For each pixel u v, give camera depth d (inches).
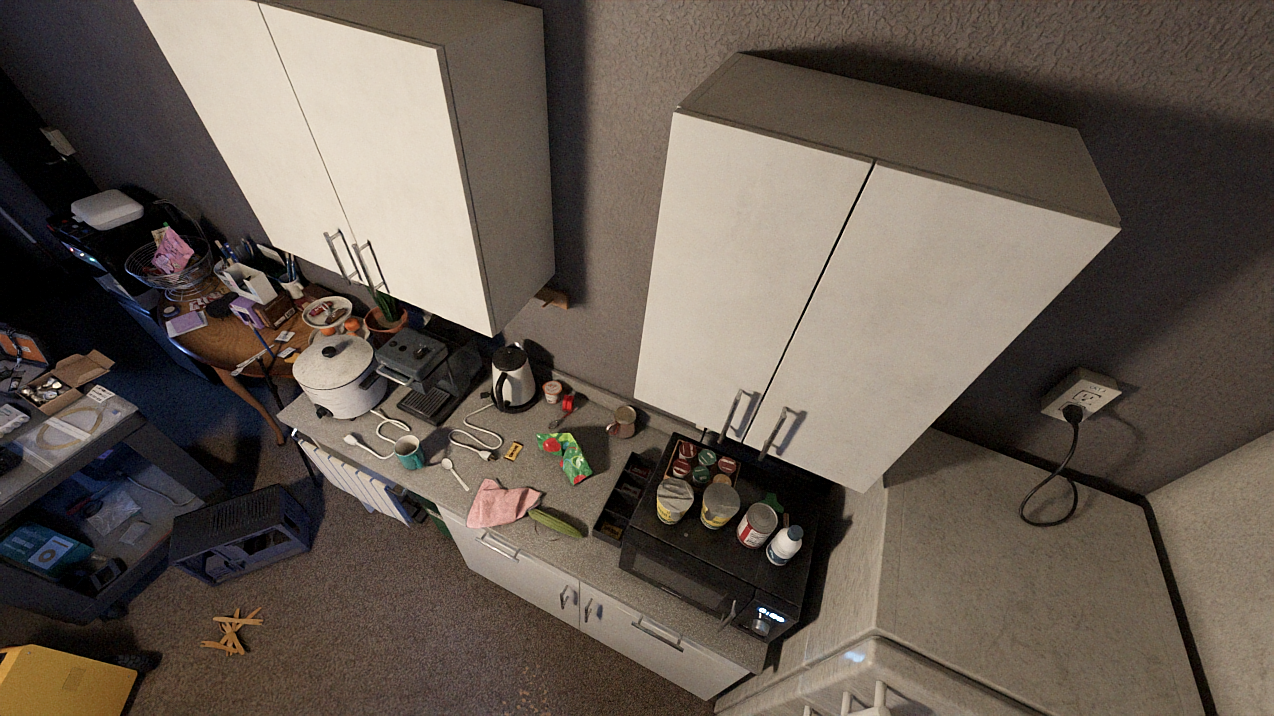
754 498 52.19
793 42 32.69
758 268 30.87
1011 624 35.12
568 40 39.04
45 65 76.87
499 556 69.35
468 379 69.84
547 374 72.55
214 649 77.16
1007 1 27.16
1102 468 44.06
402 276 49.53
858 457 38.47
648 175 44.04
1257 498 35.19
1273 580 32.40
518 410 69.28
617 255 52.01
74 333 117.54
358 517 92.97
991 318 26.63
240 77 39.91
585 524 59.60
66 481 86.10
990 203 23.03
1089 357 38.07
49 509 82.67
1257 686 31.08
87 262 89.71
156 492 85.71
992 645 34.08
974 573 37.44
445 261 44.67
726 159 27.07
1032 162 25.48
